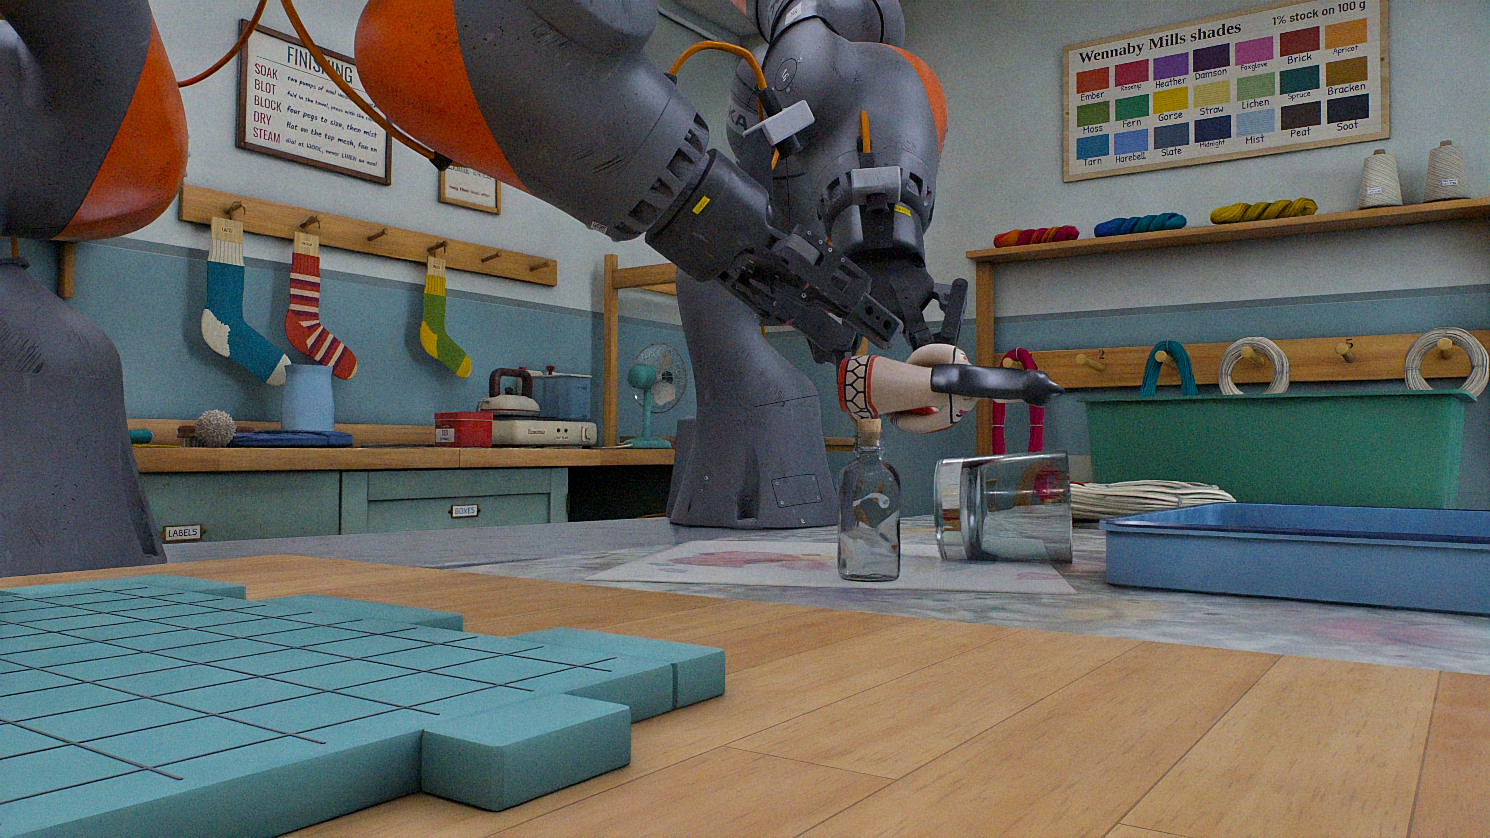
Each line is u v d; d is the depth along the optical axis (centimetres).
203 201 241.1
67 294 216.6
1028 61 354.7
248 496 181.3
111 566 83.7
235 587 40.0
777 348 407.0
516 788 19.1
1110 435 137.3
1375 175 286.9
